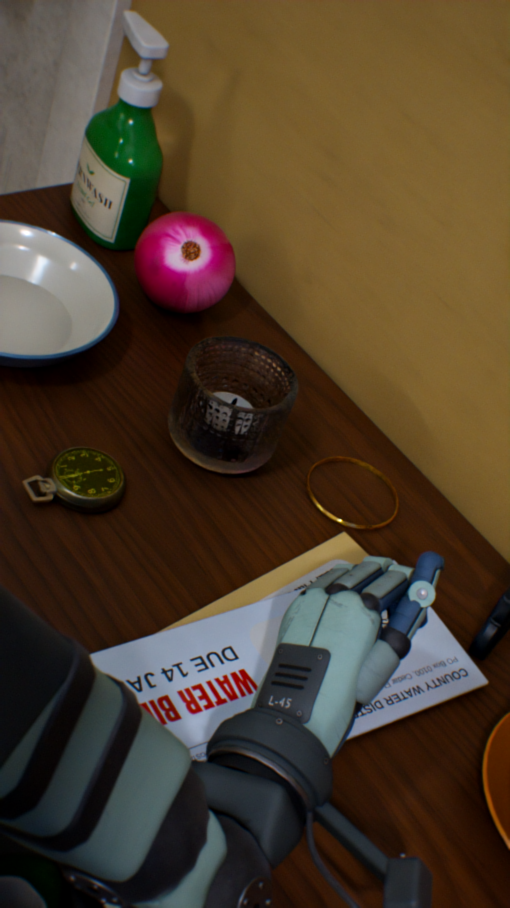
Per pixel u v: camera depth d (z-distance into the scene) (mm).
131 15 996
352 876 729
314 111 981
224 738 663
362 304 996
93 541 846
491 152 869
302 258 1033
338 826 650
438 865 750
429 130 903
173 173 1128
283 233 1042
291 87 993
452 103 882
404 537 929
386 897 619
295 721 665
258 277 1079
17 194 1085
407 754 798
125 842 522
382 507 944
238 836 621
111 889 555
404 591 721
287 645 699
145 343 998
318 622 698
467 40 860
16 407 912
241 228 1079
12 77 1277
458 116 881
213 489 909
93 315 976
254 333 1044
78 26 1151
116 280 1042
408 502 956
